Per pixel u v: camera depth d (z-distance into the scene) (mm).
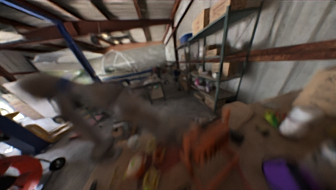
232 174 300
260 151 347
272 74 1151
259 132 422
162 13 3999
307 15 798
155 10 3720
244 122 471
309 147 329
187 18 2939
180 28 3743
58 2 2758
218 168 323
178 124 243
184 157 368
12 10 2650
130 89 2881
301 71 913
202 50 1611
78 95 2547
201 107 2138
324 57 682
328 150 206
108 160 415
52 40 3626
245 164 318
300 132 338
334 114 411
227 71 1384
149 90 4446
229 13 899
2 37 2700
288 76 1017
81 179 1128
